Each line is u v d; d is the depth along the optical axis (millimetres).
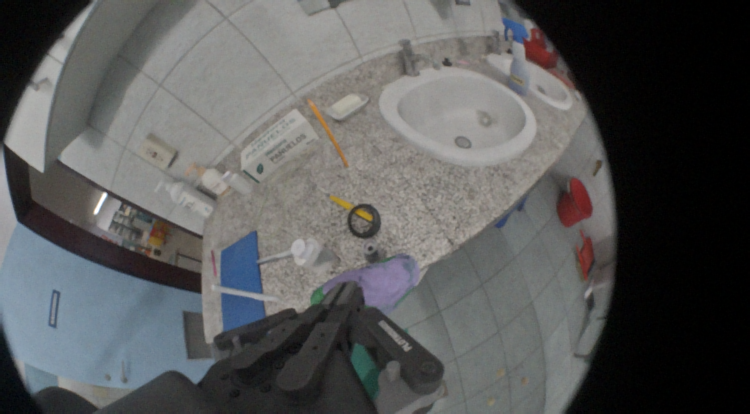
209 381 57
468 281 695
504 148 161
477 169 207
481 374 439
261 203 474
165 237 3668
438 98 344
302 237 362
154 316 953
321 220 352
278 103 446
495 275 599
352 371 54
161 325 967
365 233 269
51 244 328
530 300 390
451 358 596
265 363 64
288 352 73
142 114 304
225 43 247
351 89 426
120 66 145
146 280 1061
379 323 74
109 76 143
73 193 1442
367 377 687
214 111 405
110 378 401
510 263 550
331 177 377
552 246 332
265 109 451
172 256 1702
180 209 661
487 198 188
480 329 559
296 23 240
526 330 347
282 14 210
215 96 368
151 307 966
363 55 340
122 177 422
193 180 576
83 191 1953
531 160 126
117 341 597
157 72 231
